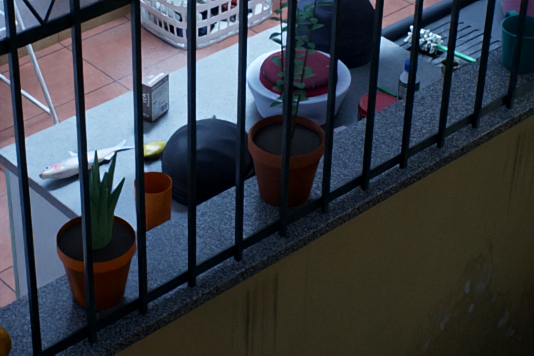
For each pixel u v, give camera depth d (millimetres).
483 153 3179
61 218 3037
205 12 5256
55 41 5169
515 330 3679
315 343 3041
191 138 2385
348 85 3212
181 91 3352
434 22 4019
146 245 2665
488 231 3351
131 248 2456
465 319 3463
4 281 4062
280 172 2694
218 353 2810
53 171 3024
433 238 3190
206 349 2776
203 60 3470
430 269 3241
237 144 2488
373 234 3011
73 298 2538
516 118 3046
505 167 3274
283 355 2975
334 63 2565
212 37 5153
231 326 2800
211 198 2789
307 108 3158
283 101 2673
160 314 2504
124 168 3091
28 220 2204
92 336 2431
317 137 2747
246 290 2783
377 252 3053
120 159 3119
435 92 3116
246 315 2819
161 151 3121
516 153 3281
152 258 2633
